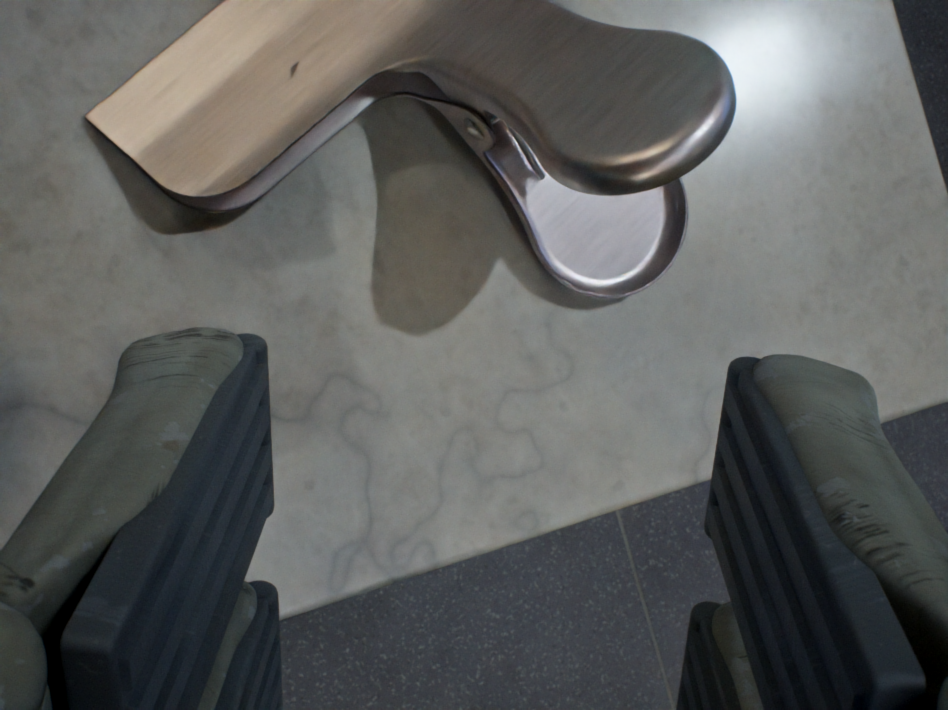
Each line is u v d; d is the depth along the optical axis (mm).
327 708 1070
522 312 284
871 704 76
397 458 275
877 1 310
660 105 226
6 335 258
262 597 126
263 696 123
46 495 90
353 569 271
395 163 279
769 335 297
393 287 277
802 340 299
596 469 285
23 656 72
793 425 102
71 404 260
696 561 1155
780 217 300
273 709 129
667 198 291
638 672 1135
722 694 116
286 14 269
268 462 118
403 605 1091
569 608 1125
